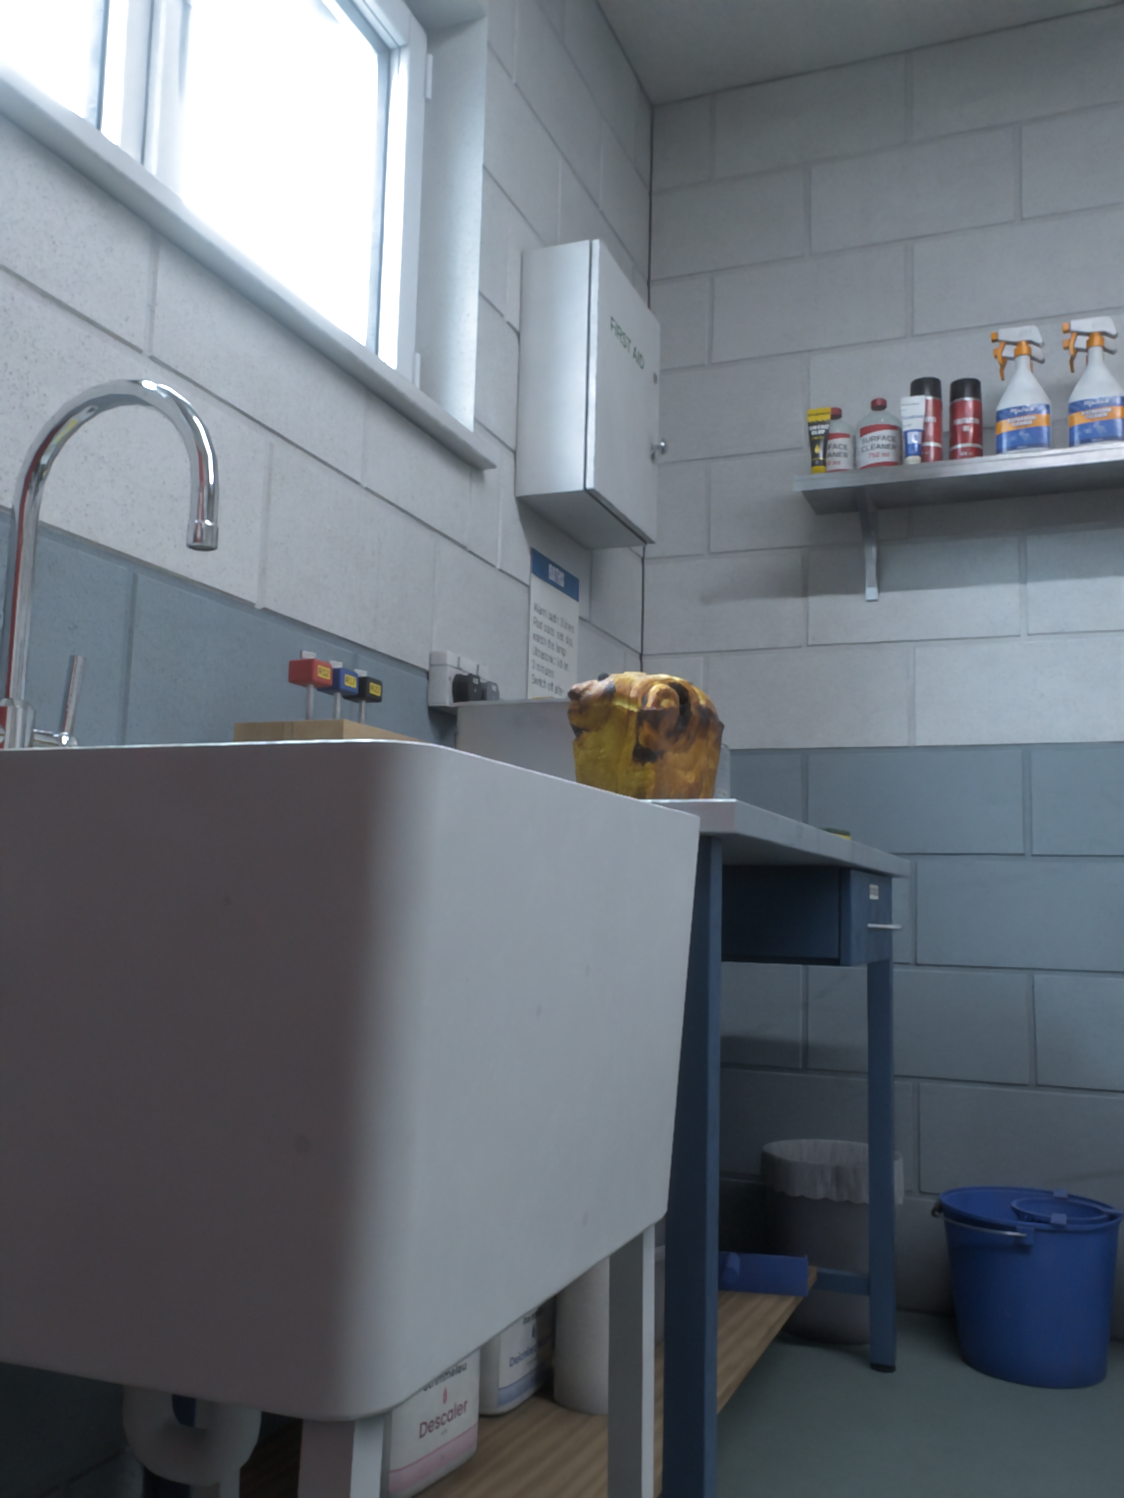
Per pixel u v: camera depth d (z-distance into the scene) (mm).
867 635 2759
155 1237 682
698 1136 1175
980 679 2663
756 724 2824
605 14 2801
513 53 2342
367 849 654
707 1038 1184
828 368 2866
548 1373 1683
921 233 2828
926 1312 2553
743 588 2874
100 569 1312
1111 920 2516
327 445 1719
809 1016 2703
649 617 2948
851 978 2682
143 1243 684
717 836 1221
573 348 2281
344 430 1759
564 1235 865
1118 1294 2432
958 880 2628
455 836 694
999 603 2669
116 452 1339
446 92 2241
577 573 2574
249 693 1544
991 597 2676
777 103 2992
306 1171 651
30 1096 718
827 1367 2240
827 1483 1788
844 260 2885
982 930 2600
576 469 2248
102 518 1317
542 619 2388
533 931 797
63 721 1168
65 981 715
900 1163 2446
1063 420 2672
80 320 1301
